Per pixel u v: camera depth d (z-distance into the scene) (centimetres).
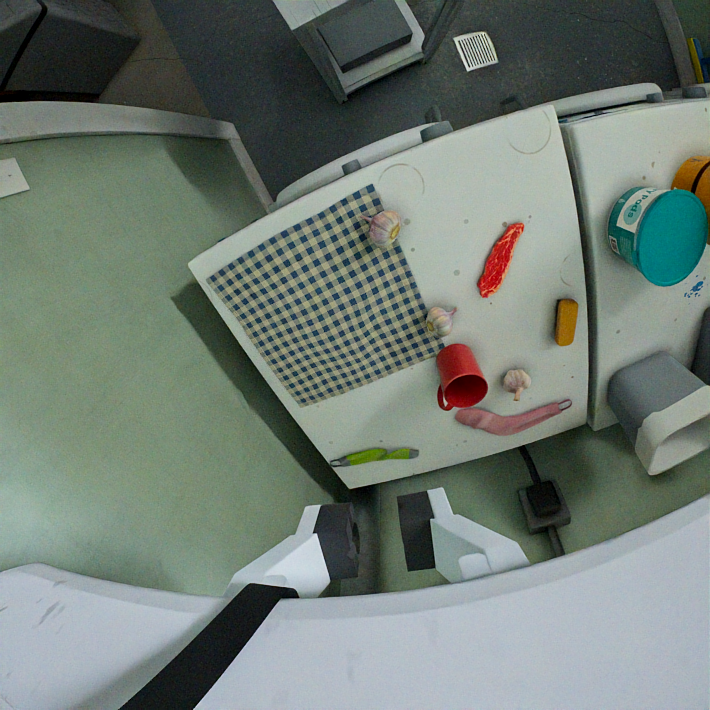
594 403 67.6
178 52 98.6
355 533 9.2
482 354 61.5
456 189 45.4
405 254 51.8
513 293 54.1
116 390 45.6
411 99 110.7
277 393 70.1
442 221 48.3
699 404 42.3
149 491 45.0
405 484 101.6
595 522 64.1
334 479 109.8
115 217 53.4
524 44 91.7
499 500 82.5
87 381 40.9
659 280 39.1
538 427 72.0
